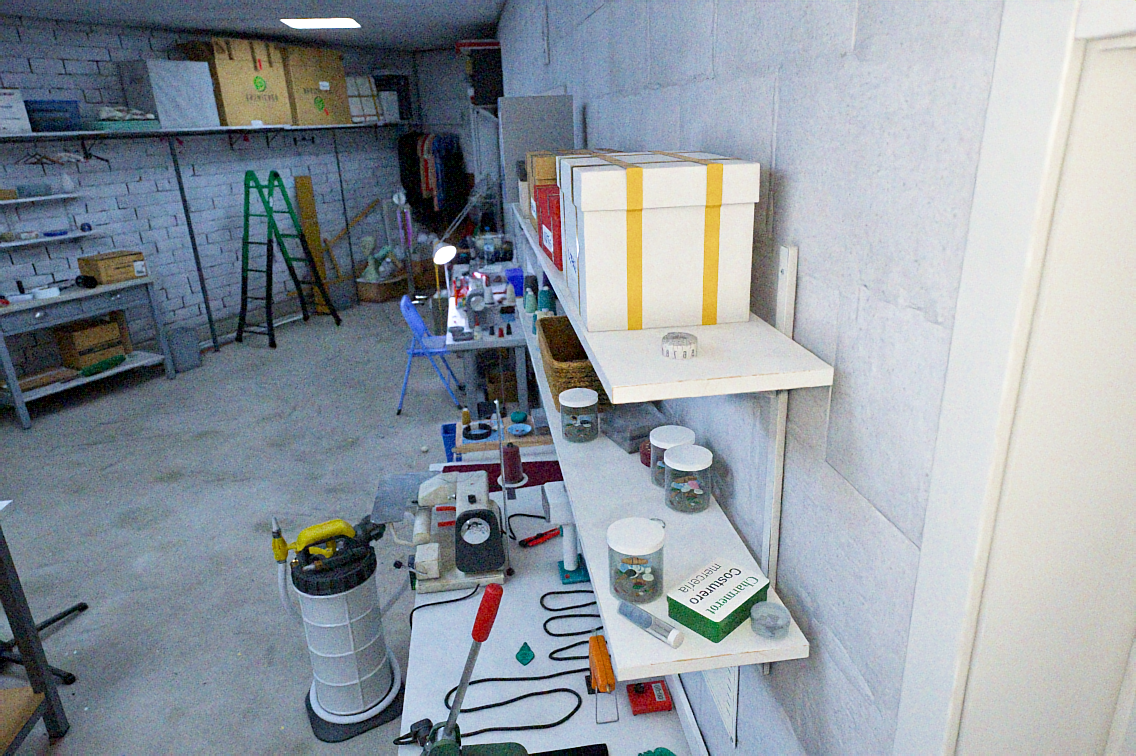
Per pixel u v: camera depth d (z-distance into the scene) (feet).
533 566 6.827
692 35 3.745
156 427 17.231
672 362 2.522
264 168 24.601
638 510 3.761
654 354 2.612
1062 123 1.448
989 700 1.927
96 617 10.624
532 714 5.155
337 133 27.191
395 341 23.149
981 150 1.651
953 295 1.851
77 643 10.111
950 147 1.819
